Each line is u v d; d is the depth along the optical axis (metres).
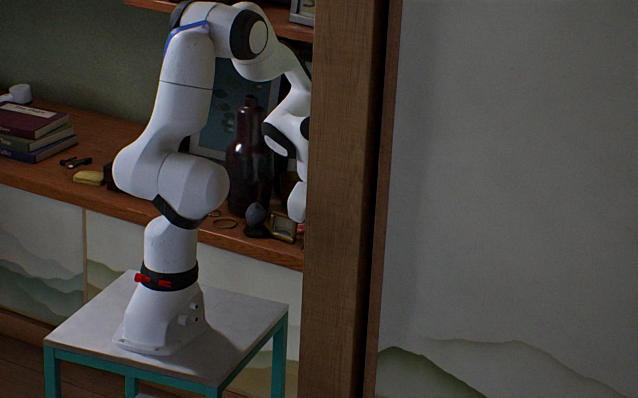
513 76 2.473
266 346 3.493
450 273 2.676
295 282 3.380
